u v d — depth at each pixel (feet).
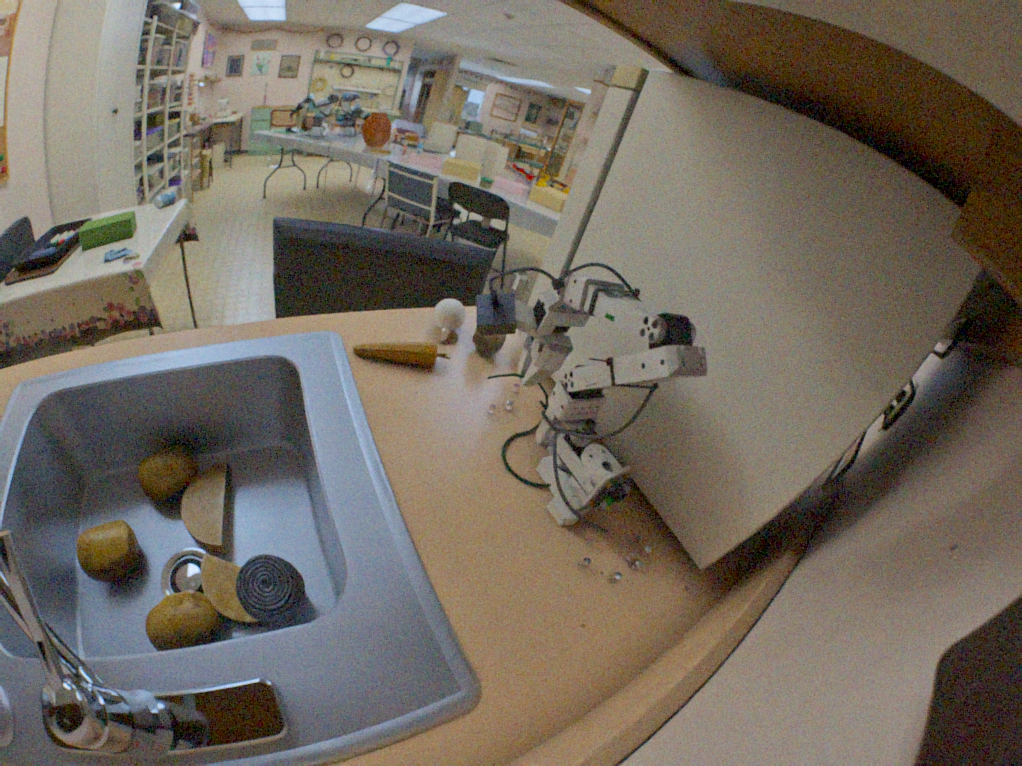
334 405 1.391
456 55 18.799
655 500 1.414
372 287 5.160
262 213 9.526
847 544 0.759
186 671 0.579
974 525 0.256
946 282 0.478
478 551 1.149
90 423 1.065
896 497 0.673
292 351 1.530
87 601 0.801
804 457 0.899
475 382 1.753
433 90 20.552
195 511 1.271
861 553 0.621
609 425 1.582
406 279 5.154
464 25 10.427
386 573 0.998
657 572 1.259
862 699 0.226
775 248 0.882
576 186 1.503
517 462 1.473
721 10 0.462
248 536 1.380
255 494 1.533
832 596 0.574
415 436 1.417
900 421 1.273
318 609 1.280
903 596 0.327
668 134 1.075
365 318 1.874
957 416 0.579
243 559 1.299
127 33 2.057
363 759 0.608
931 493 0.480
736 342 1.053
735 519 1.116
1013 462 0.223
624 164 1.268
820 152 0.678
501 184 7.935
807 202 0.761
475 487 1.329
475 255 5.105
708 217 1.043
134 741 0.294
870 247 0.642
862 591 0.469
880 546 0.551
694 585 1.250
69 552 0.839
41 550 0.649
